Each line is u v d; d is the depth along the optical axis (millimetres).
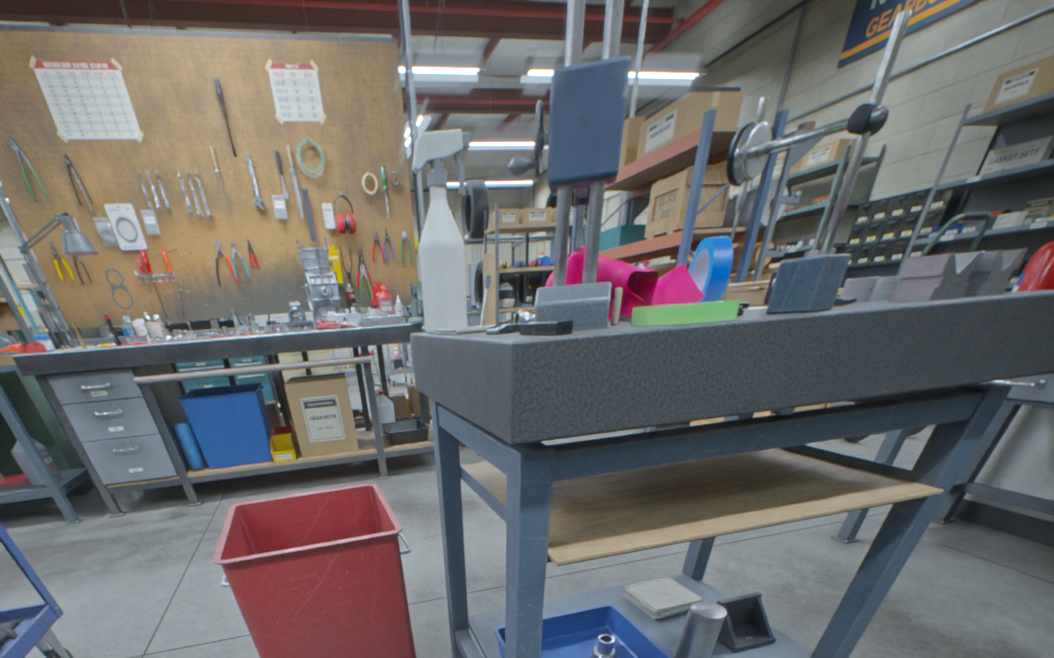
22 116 2463
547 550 663
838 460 941
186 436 2889
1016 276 3620
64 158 2582
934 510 837
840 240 4842
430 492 2960
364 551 1083
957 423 753
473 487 972
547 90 8215
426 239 761
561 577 1919
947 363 618
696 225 3305
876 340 570
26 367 2394
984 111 3433
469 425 764
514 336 539
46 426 3131
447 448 1006
